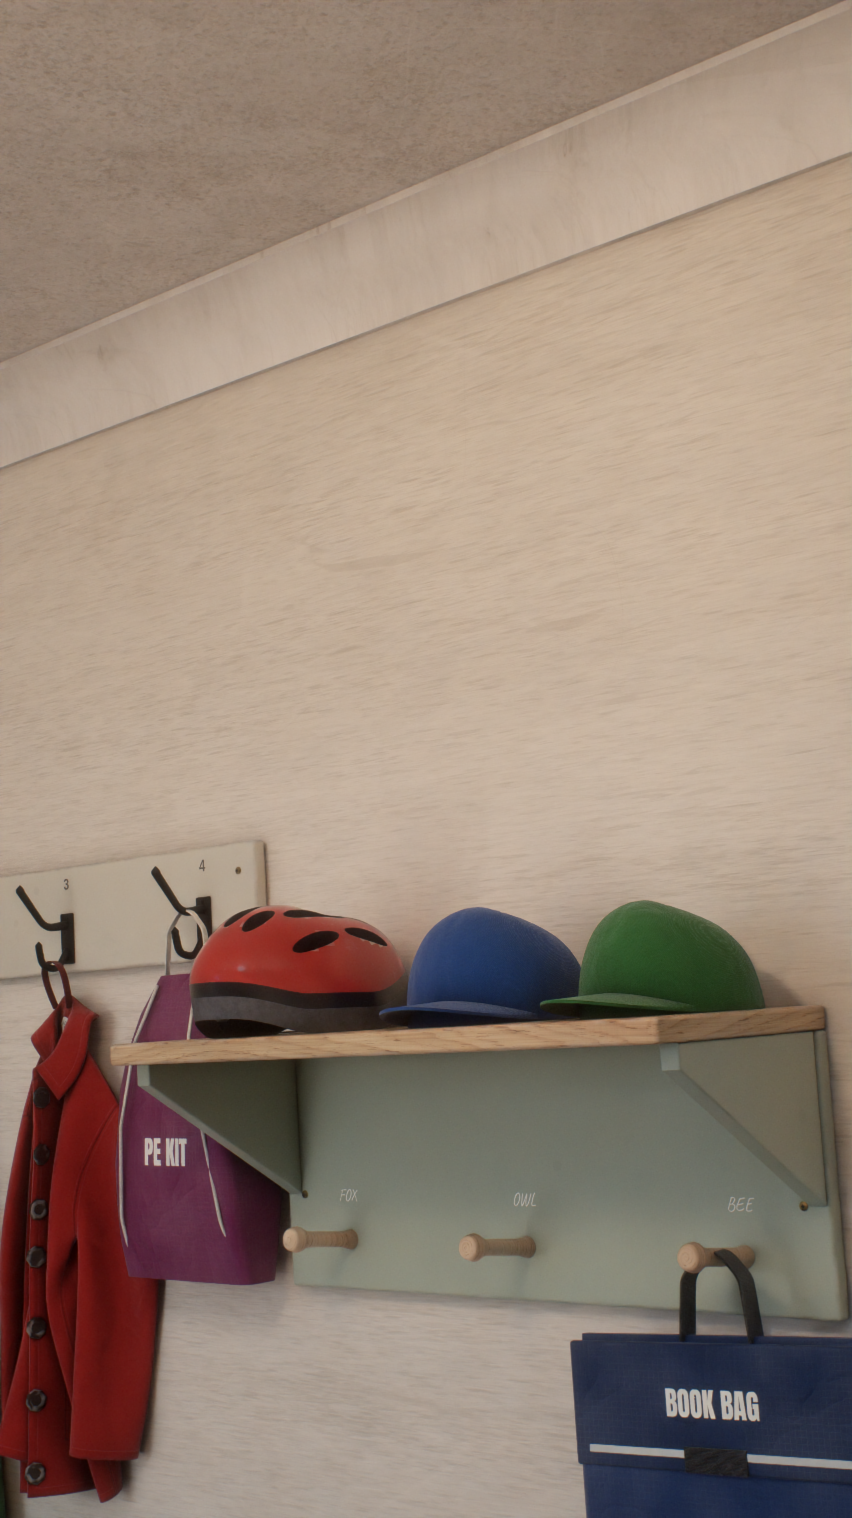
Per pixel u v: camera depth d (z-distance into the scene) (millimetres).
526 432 1849
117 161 1758
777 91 1642
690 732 1709
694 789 1703
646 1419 1595
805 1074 1575
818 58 1604
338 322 2010
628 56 1618
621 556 1768
